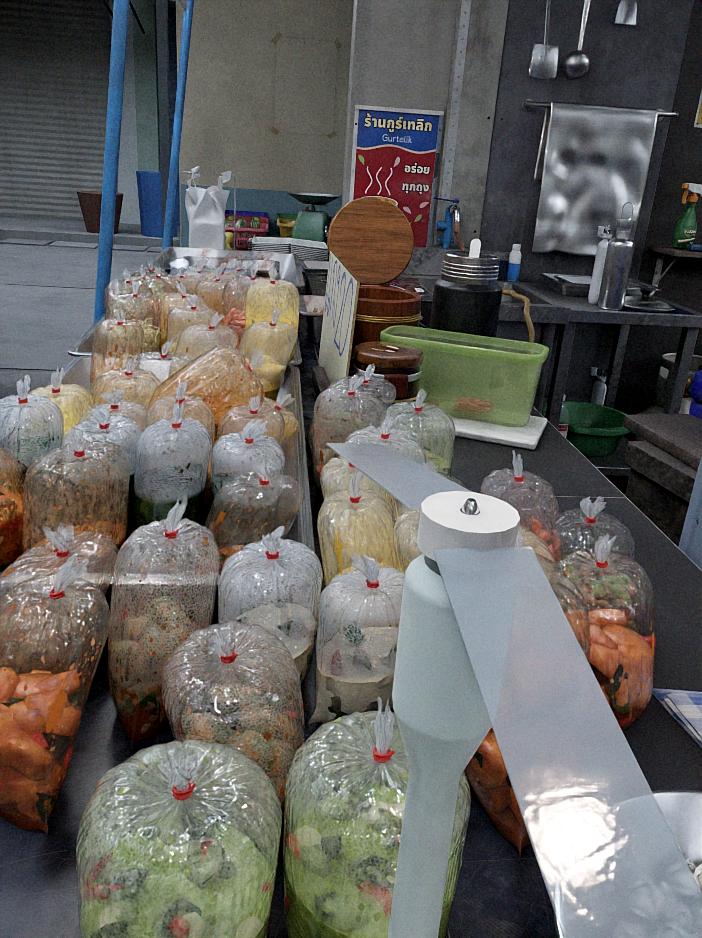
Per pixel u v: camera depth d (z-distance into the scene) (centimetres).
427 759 18.9
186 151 404.1
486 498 18.1
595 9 264.2
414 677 18.0
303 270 254.1
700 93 277.8
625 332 301.9
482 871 44.2
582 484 99.9
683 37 270.1
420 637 17.6
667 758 53.8
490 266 121.3
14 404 69.7
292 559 51.0
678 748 54.9
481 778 46.2
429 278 276.8
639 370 315.6
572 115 267.8
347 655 50.6
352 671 51.3
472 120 272.9
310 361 149.5
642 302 251.4
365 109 268.5
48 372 460.0
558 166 274.0
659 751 54.4
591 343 309.0
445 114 272.5
